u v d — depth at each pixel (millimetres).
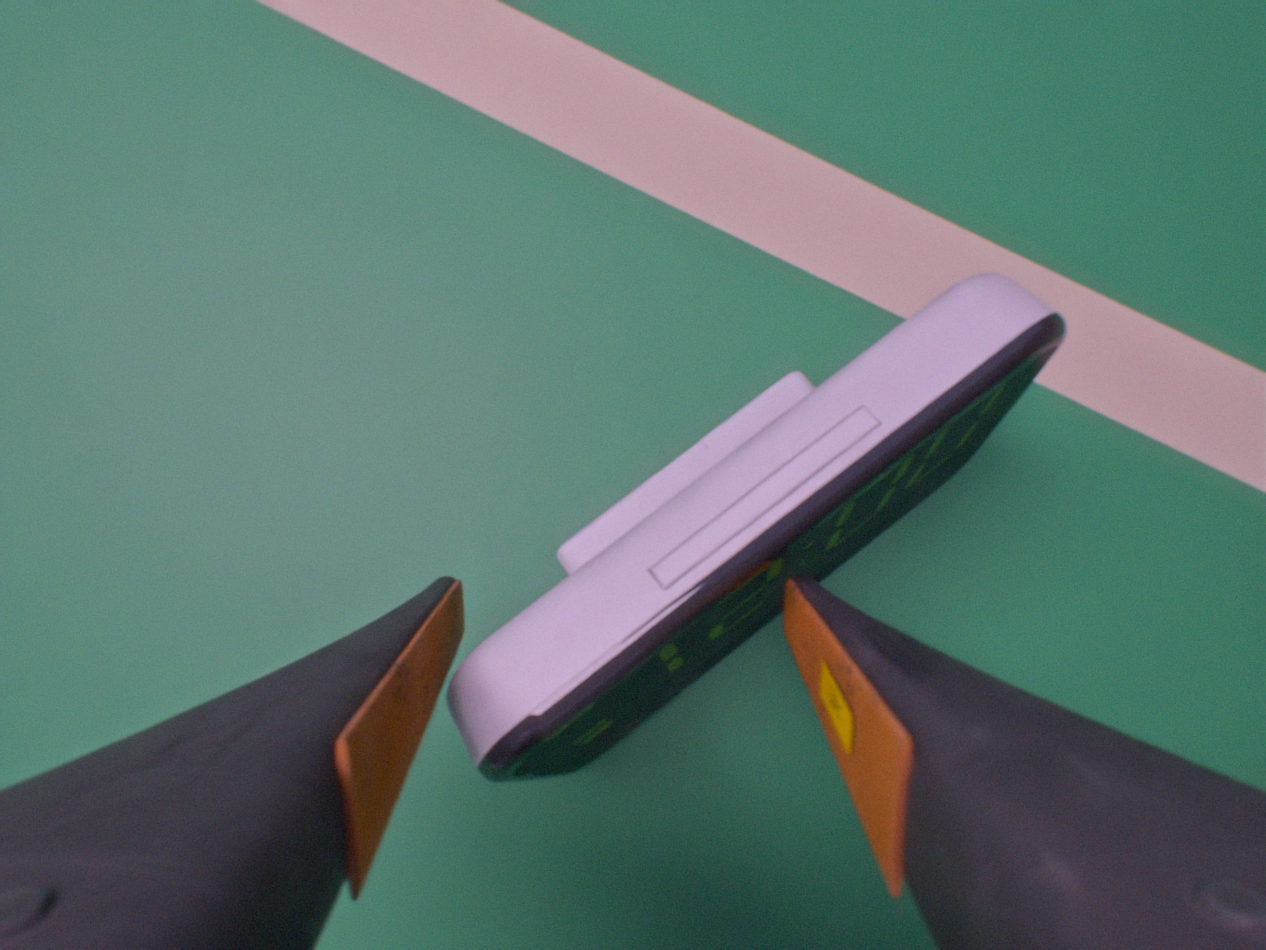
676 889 200
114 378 205
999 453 215
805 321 216
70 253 208
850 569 210
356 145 214
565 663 125
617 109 219
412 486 206
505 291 212
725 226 217
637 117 219
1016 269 220
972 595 211
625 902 199
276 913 72
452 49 218
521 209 215
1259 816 71
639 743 203
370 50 217
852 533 186
